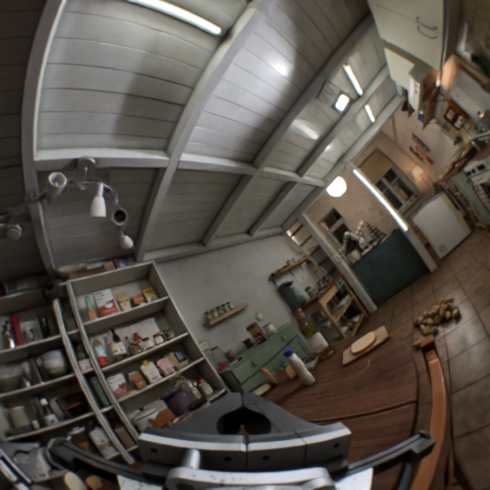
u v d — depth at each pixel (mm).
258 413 93
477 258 1303
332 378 599
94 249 1504
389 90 1878
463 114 1025
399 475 109
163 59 709
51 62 380
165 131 1104
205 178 1691
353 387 457
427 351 239
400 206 5315
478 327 729
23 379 624
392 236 2697
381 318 2425
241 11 623
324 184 3134
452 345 860
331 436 54
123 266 1746
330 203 6919
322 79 1245
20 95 379
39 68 327
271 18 715
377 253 2900
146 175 1294
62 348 1085
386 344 543
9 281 984
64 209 1028
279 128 1606
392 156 5135
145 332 1604
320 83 1267
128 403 1125
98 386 950
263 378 1468
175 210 1808
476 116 865
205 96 950
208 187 1815
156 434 55
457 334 894
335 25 851
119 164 990
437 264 2223
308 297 3017
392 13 514
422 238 3345
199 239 2514
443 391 128
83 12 287
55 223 1046
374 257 2942
